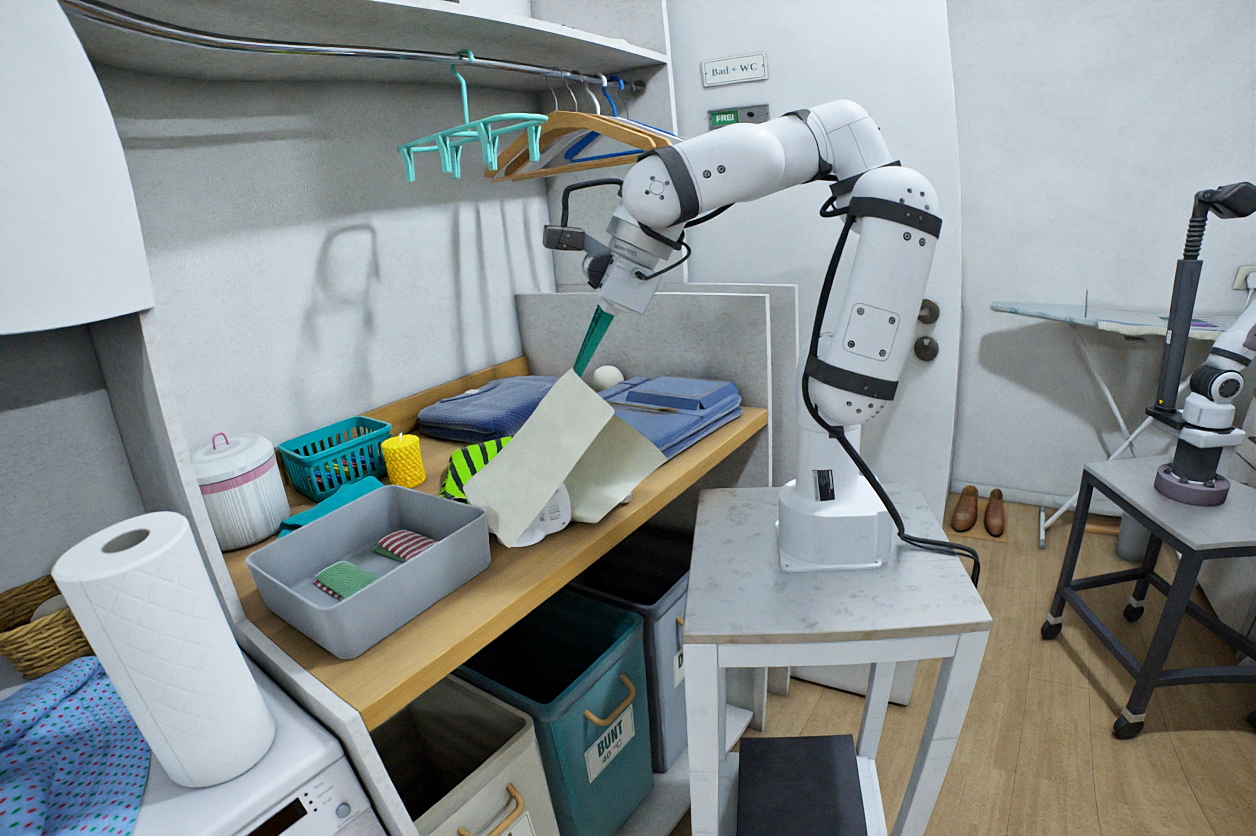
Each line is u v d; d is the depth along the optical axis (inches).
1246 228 66.25
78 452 27.99
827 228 48.88
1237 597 55.53
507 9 50.43
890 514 27.58
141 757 18.02
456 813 29.65
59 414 27.02
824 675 63.70
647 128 44.39
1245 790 43.05
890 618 25.49
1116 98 69.18
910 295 22.31
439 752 44.71
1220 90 63.88
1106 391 76.67
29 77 15.68
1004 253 86.99
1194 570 40.93
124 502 30.49
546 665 52.56
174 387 32.79
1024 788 45.72
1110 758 46.49
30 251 15.97
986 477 100.32
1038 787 45.43
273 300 38.14
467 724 39.81
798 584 28.86
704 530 34.70
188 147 30.64
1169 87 65.91
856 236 47.77
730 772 45.16
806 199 48.98
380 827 21.97
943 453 49.46
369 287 44.76
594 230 57.90
